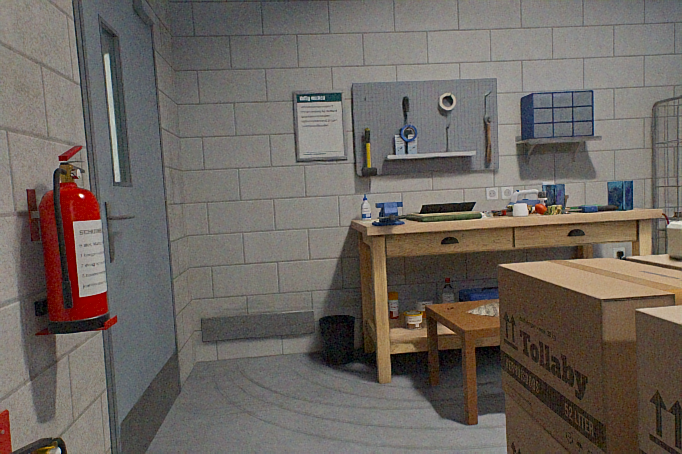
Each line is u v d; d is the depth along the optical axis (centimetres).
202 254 341.2
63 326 134.8
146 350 232.2
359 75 343.8
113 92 220.2
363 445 220.2
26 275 135.0
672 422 80.8
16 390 127.7
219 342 346.1
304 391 283.7
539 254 364.0
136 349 218.2
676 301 97.0
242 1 333.5
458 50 349.1
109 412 185.7
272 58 337.6
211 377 314.4
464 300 321.9
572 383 107.7
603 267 130.0
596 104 360.9
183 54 332.1
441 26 347.0
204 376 316.9
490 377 290.5
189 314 331.3
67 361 155.6
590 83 359.5
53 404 145.8
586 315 100.9
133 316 216.6
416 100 346.1
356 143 344.0
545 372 119.1
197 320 343.7
